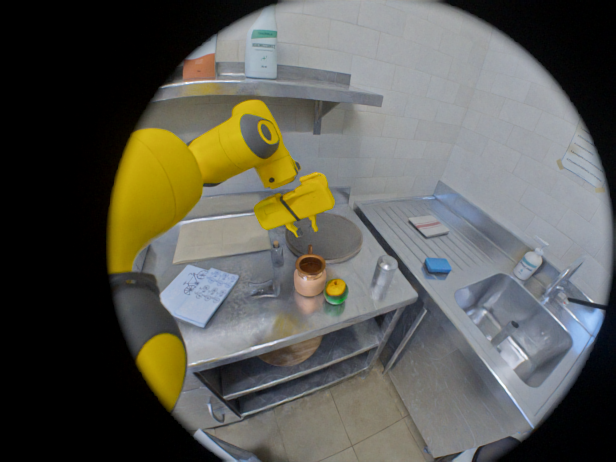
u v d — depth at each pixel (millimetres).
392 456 1025
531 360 878
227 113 708
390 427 1139
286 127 830
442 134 1180
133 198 142
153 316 131
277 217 547
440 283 838
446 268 860
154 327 127
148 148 162
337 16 649
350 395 1243
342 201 1151
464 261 966
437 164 1308
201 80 437
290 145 881
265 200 520
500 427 584
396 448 1059
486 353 635
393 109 970
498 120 1002
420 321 886
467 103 1113
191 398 610
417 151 1182
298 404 1157
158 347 124
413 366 978
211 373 685
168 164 178
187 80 448
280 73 700
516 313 939
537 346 859
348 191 1128
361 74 817
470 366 680
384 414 1189
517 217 1014
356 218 1087
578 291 790
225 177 412
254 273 723
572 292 813
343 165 1045
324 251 861
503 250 1087
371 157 1084
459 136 1222
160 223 178
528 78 818
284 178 482
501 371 594
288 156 488
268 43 509
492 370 586
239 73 645
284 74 707
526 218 975
